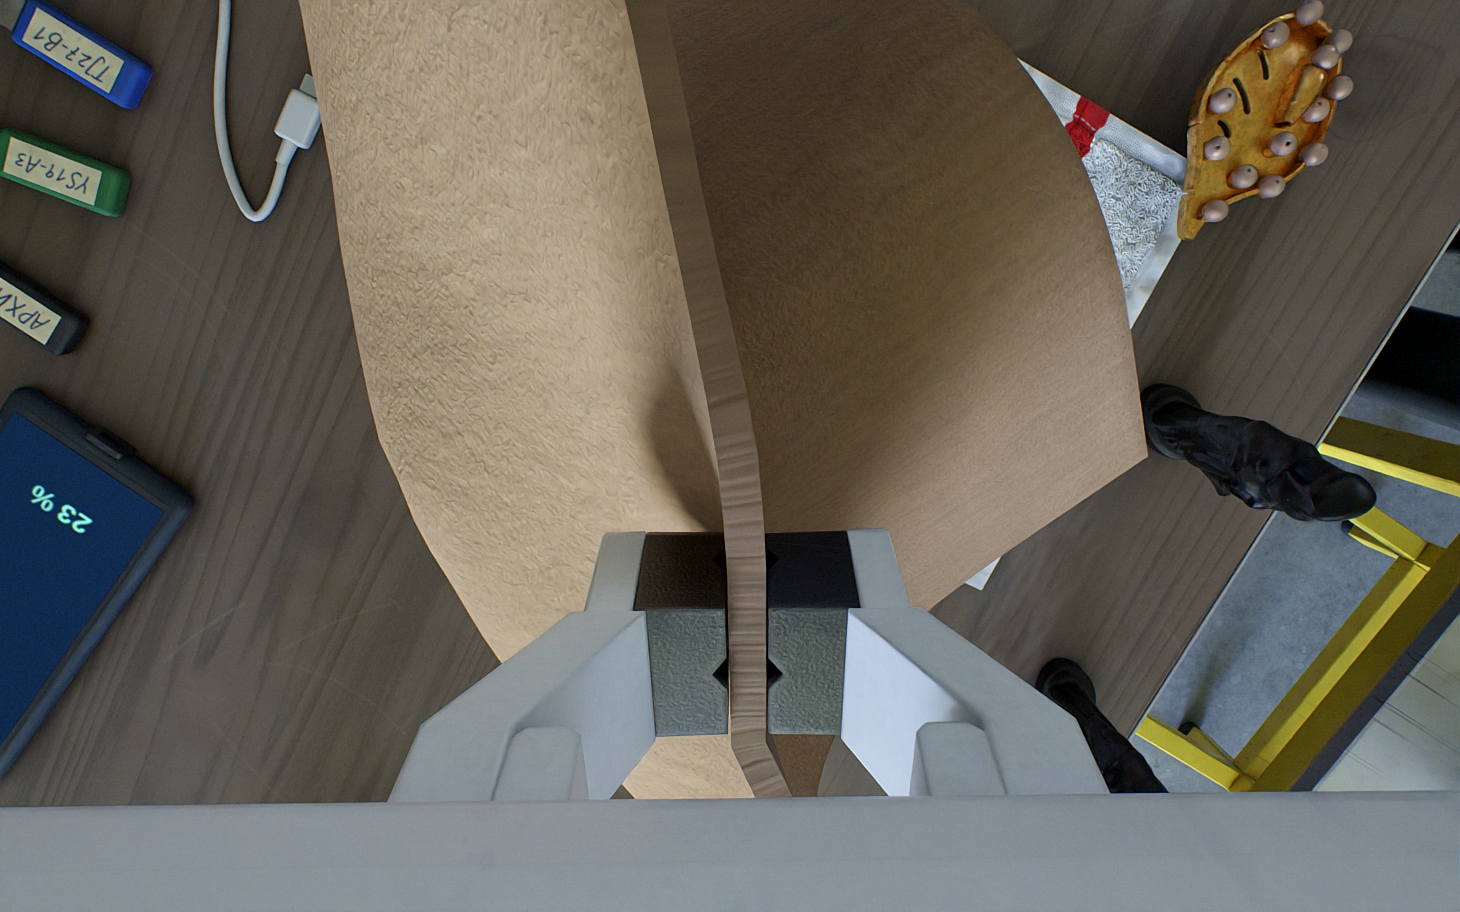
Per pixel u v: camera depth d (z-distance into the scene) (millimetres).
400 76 106
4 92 307
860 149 145
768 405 155
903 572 214
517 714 75
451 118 102
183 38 305
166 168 314
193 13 303
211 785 364
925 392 165
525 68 88
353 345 329
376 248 126
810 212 146
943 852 54
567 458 117
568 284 99
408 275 122
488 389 119
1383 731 570
